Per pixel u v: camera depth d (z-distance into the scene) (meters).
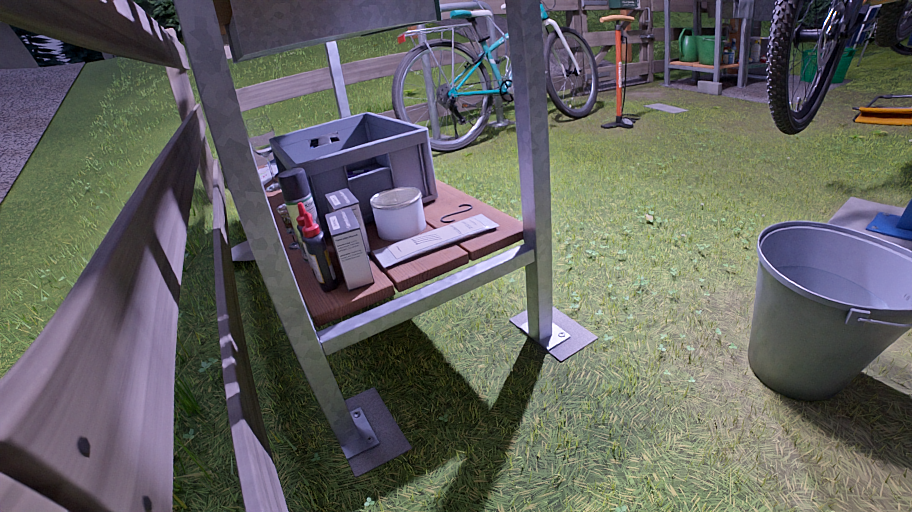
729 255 1.034
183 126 0.995
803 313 0.539
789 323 0.571
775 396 0.641
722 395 0.674
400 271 0.707
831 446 0.536
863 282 0.622
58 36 0.320
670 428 0.640
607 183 1.600
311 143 1.214
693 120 2.369
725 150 1.832
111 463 0.171
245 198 0.468
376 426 0.731
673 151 1.876
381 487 0.621
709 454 0.579
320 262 0.649
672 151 1.877
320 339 0.606
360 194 0.862
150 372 0.266
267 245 0.503
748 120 2.277
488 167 1.933
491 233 0.788
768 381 0.656
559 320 0.932
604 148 2.006
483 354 0.874
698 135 2.080
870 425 0.555
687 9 3.597
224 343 0.648
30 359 0.164
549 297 0.835
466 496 0.594
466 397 0.776
